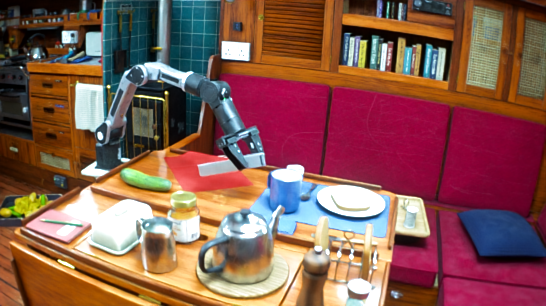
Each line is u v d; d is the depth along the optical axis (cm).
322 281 67.8
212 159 140.1
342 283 81.2
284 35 199.1
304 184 127.0
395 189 192.3
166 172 130.1
